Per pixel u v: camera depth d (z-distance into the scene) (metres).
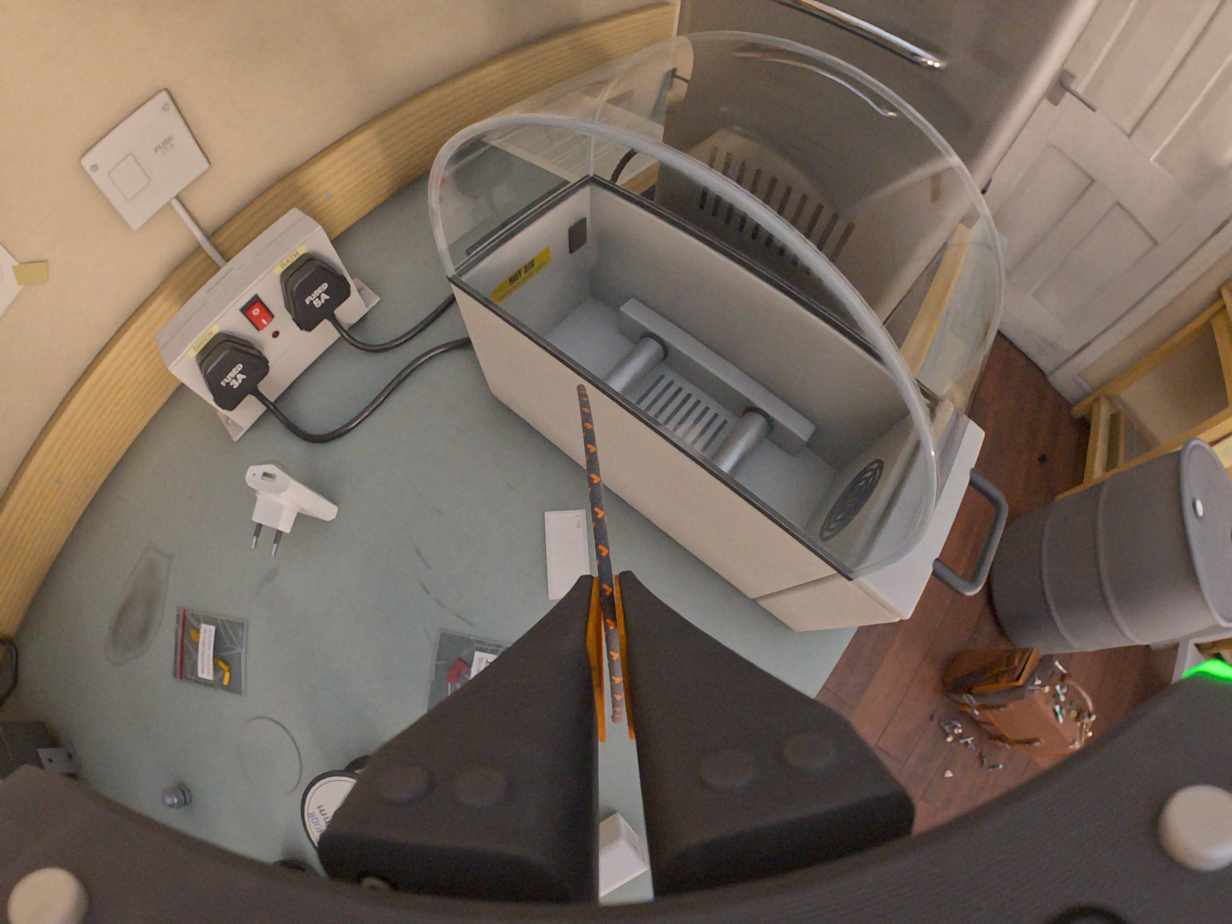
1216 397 0.892
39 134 0.119
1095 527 0.810
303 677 0.270
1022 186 1.129
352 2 0.262
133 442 0.324
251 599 0.286
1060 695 0.776
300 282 0.277
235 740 0.243
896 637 1.146
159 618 0.269
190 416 0.339
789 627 0.304
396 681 0.276
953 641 1.140
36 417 0.220
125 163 0.193
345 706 0.266
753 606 0.309
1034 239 1.227
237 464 0.325
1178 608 0.549
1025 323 1.477
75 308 0.221
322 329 0.347
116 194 0.201
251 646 0.273
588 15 0.472
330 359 0.366
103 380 0.266
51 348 0.213
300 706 0.261
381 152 0.396
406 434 0.343
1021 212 1.197
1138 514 0.682
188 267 0.296
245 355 0.270
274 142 0.307
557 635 0.067
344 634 0.285
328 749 0.252
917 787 0.975
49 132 0.125
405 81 0.371
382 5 0.285
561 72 0.500
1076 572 0.845
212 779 0.227
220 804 0.219
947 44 0.119
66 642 0.240
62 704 0.215
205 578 0.287
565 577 0.310
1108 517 0.777
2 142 0.094
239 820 0.218
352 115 0.354
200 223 0.294
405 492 0.326
